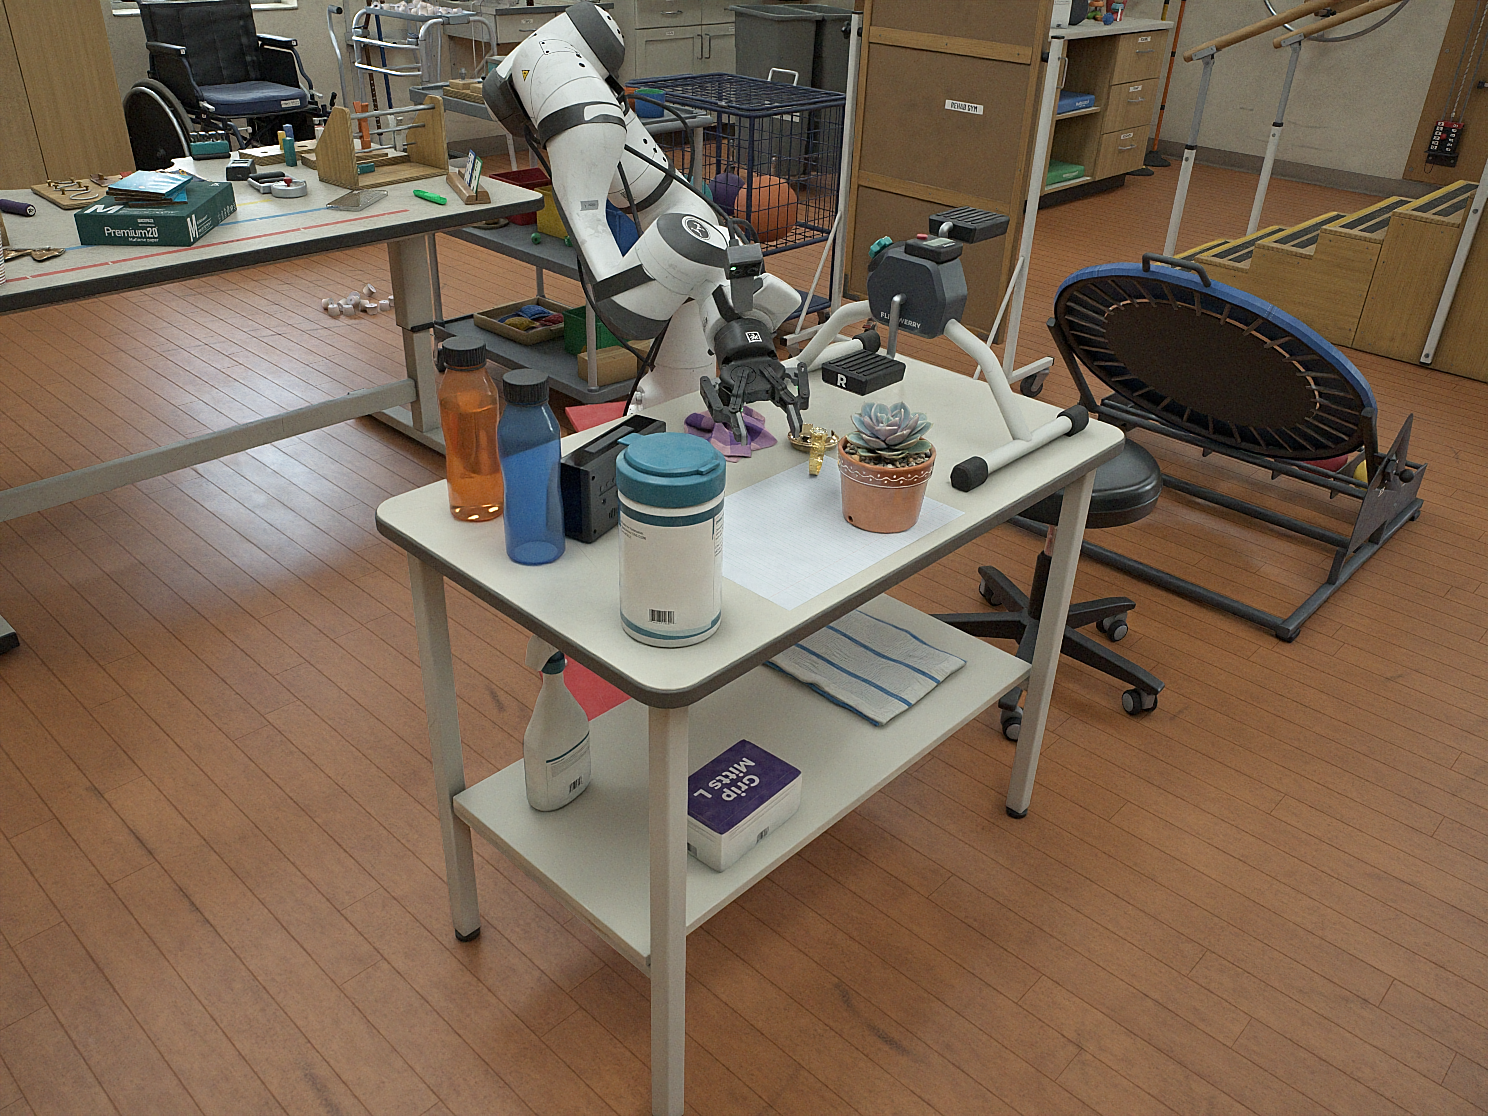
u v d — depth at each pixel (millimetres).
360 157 3049
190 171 2928
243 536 2866
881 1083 1621
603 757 1735
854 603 1325
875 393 1840
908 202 3668
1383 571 2922
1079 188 6360
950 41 3375
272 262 2543
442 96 3301
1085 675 2486
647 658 1194
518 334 3652
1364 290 4278
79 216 2318
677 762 1244
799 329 3914
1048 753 2256
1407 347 4244
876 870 1971
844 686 1895
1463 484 3382
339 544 2849
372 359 3923
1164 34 6262
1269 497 3262
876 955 1814
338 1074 1602
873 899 1914
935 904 1910
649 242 1483
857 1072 1634
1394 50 6433
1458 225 4006
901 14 3462
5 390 3587
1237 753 2277
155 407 3517
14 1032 1641
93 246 2339
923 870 1975
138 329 4090
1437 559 2986
